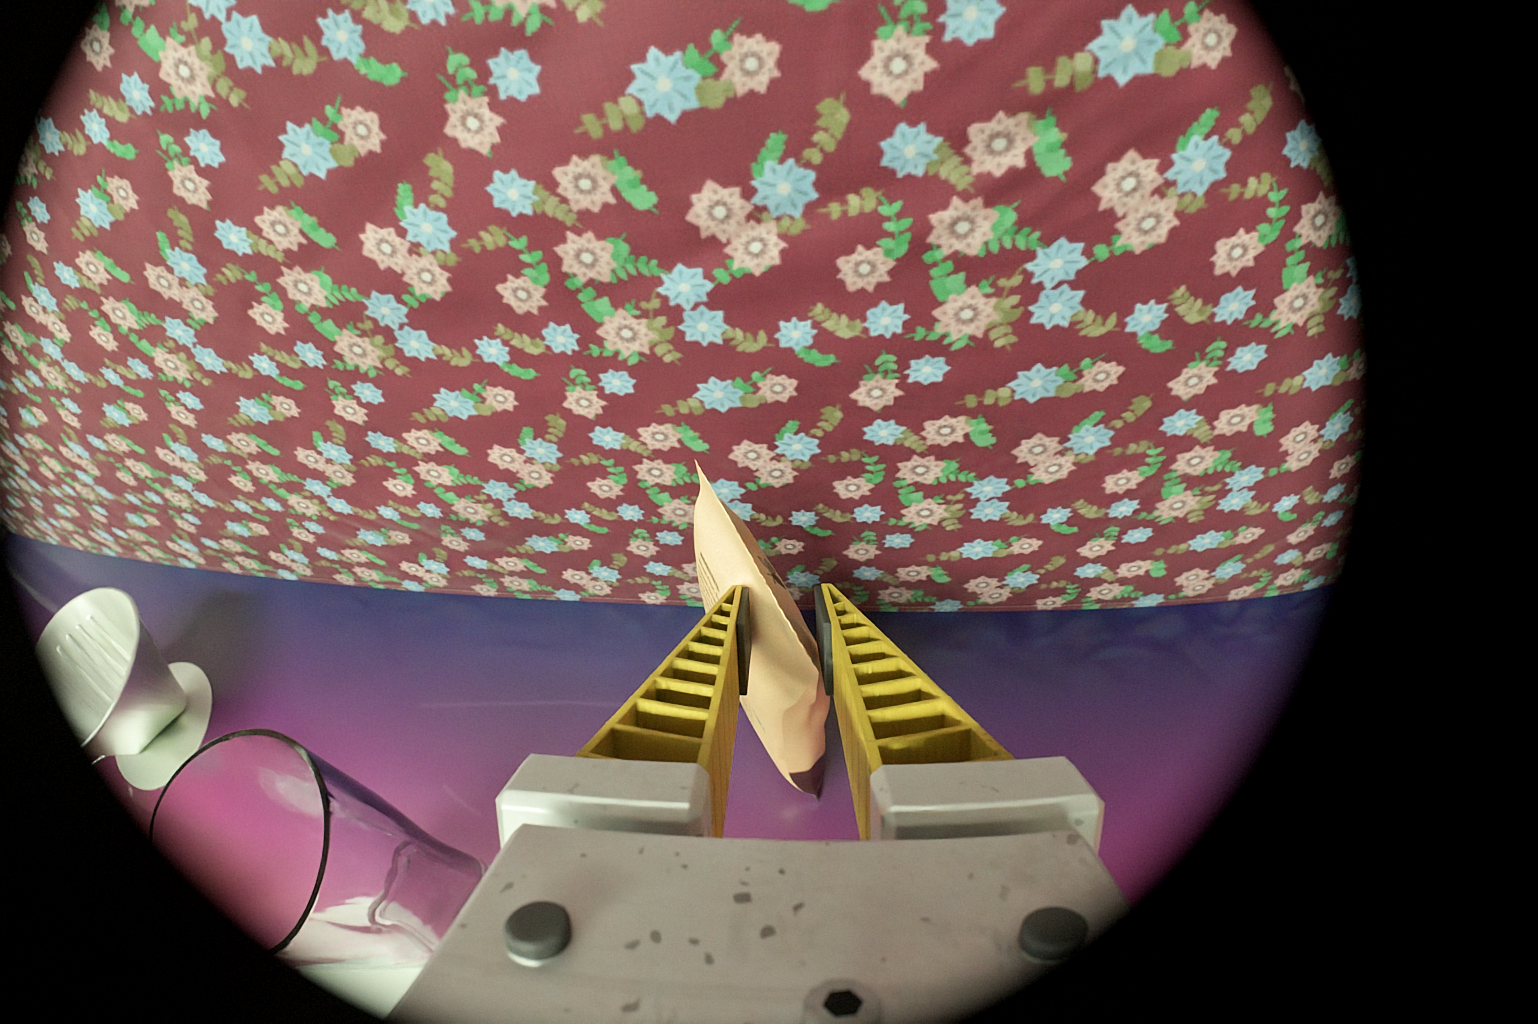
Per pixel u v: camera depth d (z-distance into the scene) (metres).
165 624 0.399
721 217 0.169
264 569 0.407
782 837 0.259
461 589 0.376
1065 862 0.050
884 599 0.317
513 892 0.053
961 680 0.293
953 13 0.125
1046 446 0.218
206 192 0.182
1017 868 0.051
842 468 0.242
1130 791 0.239
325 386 0.246
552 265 0.188
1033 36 0.125
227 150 0.170
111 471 0.339
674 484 0.264
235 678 0.361
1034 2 0.120
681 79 0.143
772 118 0.147
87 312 0.232
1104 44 0.123
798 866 0.056
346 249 0.193
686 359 0.210
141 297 0.221
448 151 0.164
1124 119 0.134
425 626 0.369
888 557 0.286
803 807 0.267
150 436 0.299
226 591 0.413
